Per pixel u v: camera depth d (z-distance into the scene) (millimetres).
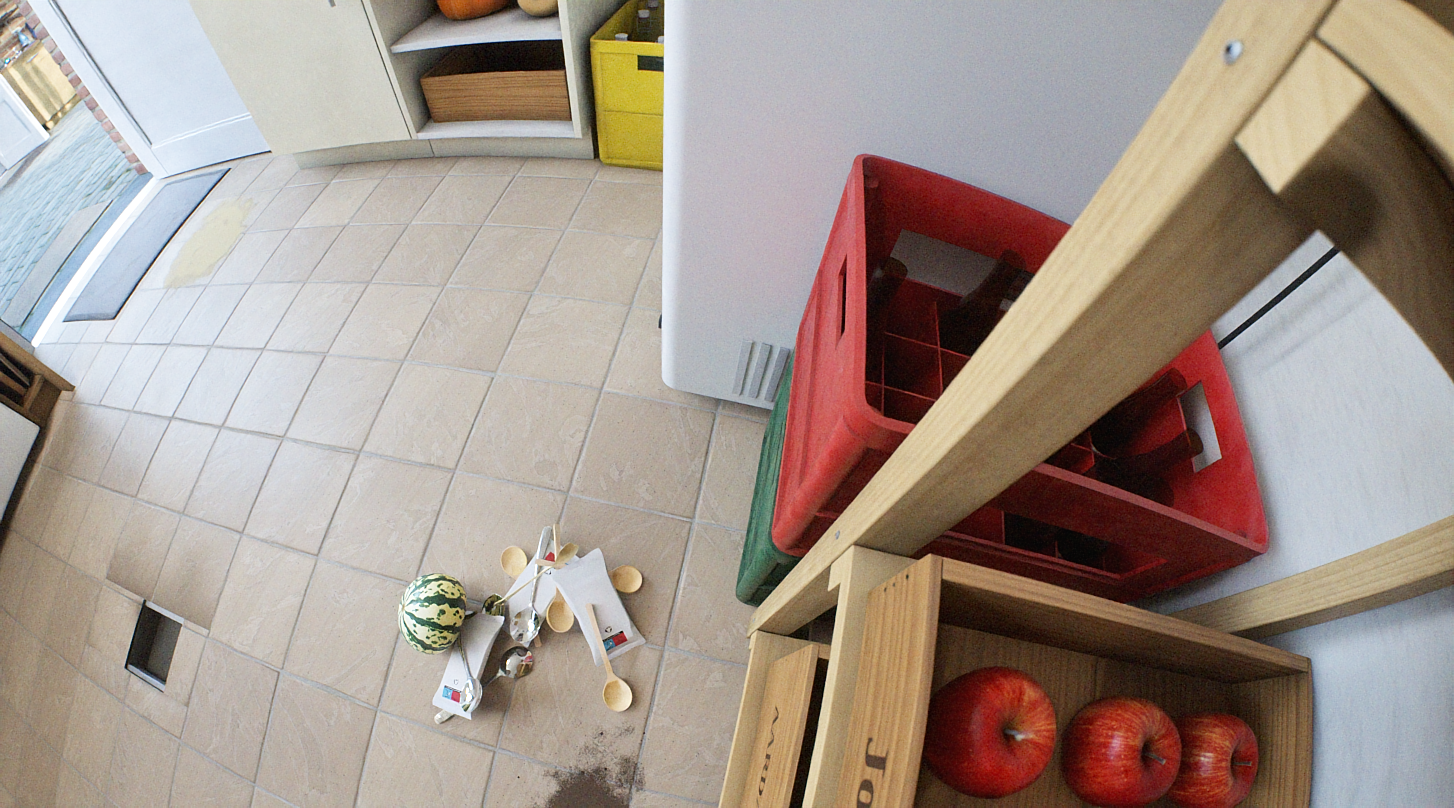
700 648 757
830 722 298
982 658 303
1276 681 246
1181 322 105
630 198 1048
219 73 885
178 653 731
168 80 853
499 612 750
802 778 614
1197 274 89
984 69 270
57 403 918
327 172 1135
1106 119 259
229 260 1036
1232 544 267
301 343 930
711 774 704
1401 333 150
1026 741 232
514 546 784
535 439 855
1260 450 320
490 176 1085
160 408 892
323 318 950
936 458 219
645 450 850
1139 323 113
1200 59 54
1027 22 219
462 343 918
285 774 683
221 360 926
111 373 936
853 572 326
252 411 881
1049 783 278
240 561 786
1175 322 106
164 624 804
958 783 244
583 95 906
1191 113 63
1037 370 148
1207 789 221
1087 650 294
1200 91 58
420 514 814
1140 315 111
